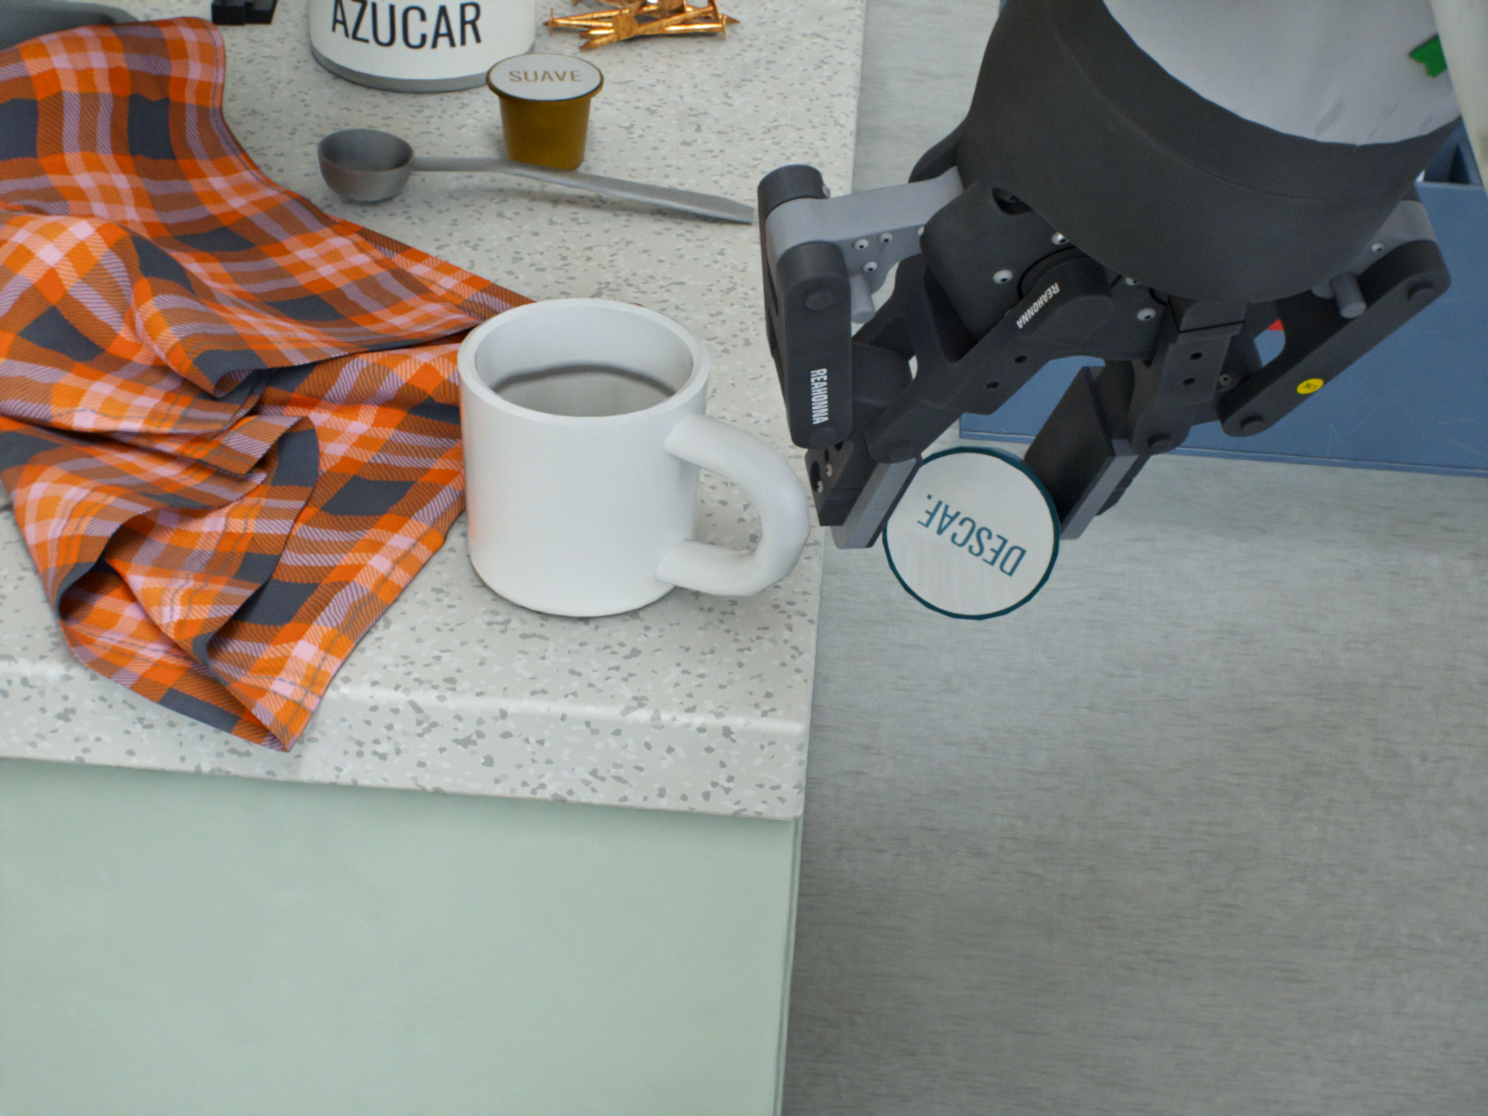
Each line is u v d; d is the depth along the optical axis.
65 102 0.771
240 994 0.696
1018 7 0.442
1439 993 1.276
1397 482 1.115
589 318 0.658
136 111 0.794
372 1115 0.718
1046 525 0.545
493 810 0.654
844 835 1.246
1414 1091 1.313
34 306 0.703
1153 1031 1.303
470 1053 0.702
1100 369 0.553
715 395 0.737
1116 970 1.282
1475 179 0.994
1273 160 0.415
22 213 0.729
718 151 0.861
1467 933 1.253
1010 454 0.567
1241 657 1.172
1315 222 0.430
